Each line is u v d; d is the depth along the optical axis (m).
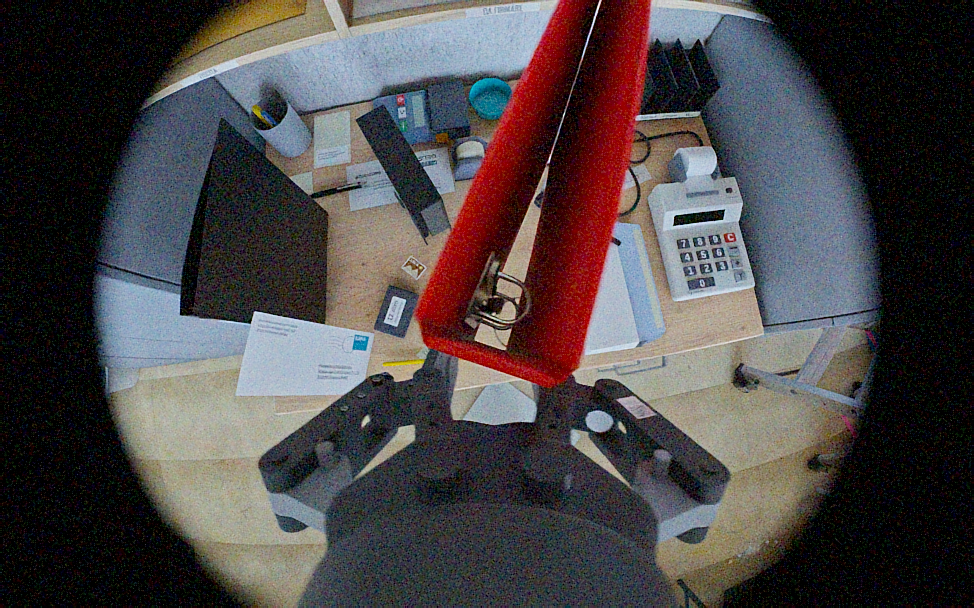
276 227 0.484
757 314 0.630
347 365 0.575
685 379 1.448
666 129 0.693
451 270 0.094
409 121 0.659
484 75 0.702
